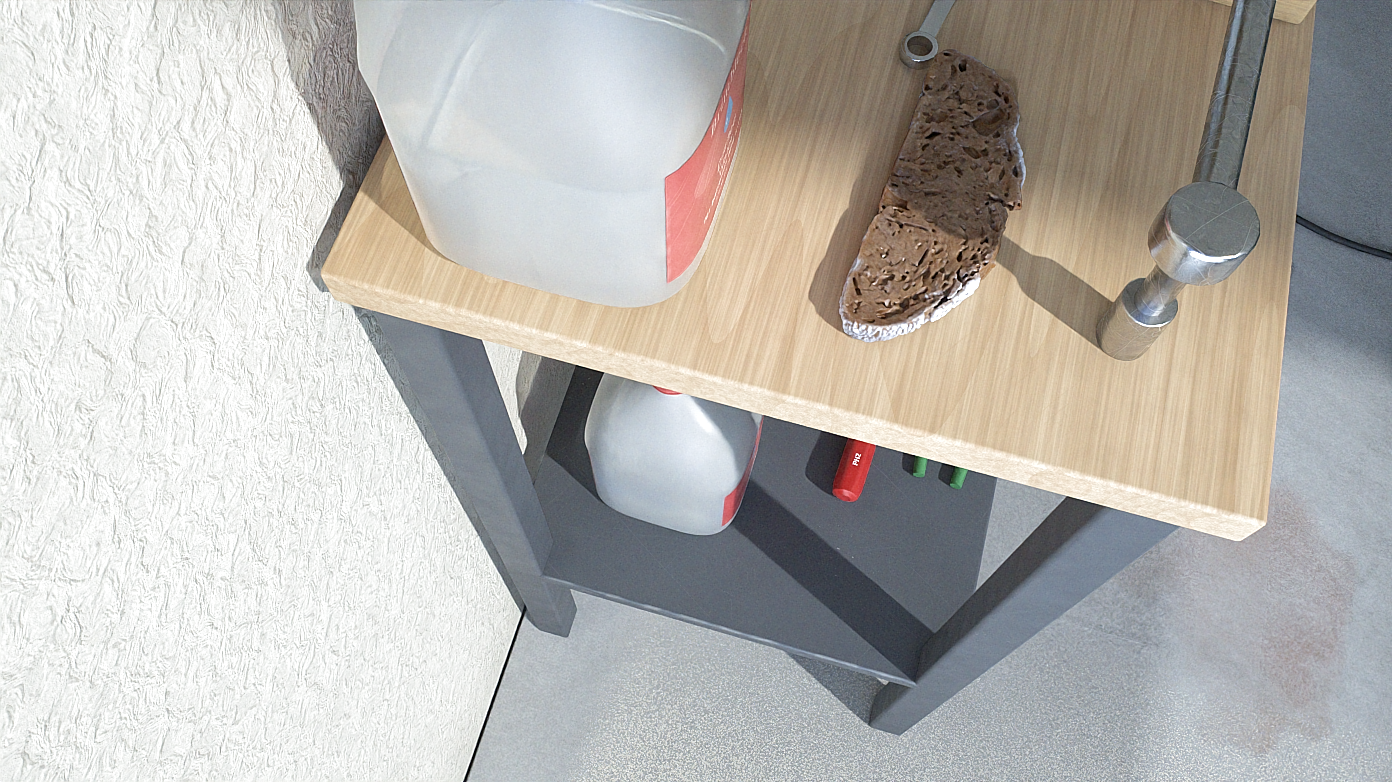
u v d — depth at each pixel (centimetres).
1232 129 51.0
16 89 38.5
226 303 55.2
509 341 61.2
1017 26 67.0
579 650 142.3
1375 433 154.0
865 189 62.6
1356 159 171.1
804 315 59.6
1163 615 144.3
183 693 61.4
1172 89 65.3
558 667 141.5
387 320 66.1
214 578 61.4
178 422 53.8
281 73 54.7
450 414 78.0
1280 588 145.7
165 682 59.1
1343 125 173.5
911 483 119.4
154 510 53.8
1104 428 57.2
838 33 66.8
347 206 65.4
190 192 49.9
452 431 81.2
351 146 63.9
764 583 115.2
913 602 114.5
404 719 104.6
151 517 53.7
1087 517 64.5
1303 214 167.4
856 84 65.3
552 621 135.2
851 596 114.7
